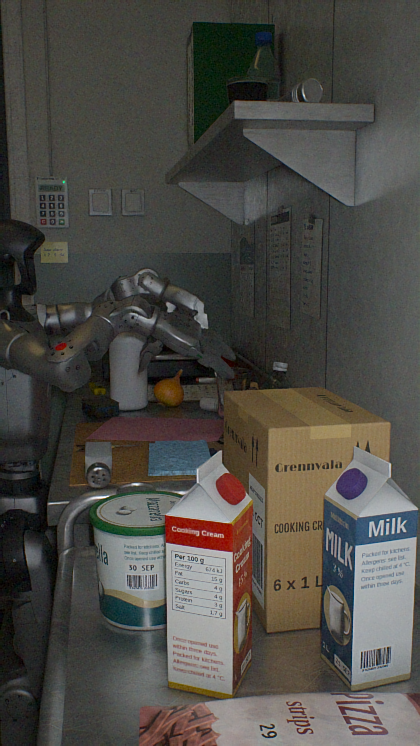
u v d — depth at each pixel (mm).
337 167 1316
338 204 1420
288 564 838
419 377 1083
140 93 2450
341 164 1317
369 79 1243
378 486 710
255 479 864
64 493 1188
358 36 1288
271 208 1958
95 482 1204
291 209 1760
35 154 2433
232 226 2522
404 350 1133
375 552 716
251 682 752
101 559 861
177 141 2494
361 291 1310
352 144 1314
